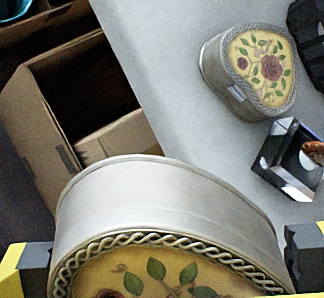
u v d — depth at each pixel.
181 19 0.410
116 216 0.131
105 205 0.136
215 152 0.411
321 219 0.449
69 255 0.130
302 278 0.151
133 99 0.895
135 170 0.147
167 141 0.419
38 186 1.055
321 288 0.153
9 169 1.057
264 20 0.445
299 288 0.153
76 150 0.756
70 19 1.104
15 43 1.074
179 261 0.134
